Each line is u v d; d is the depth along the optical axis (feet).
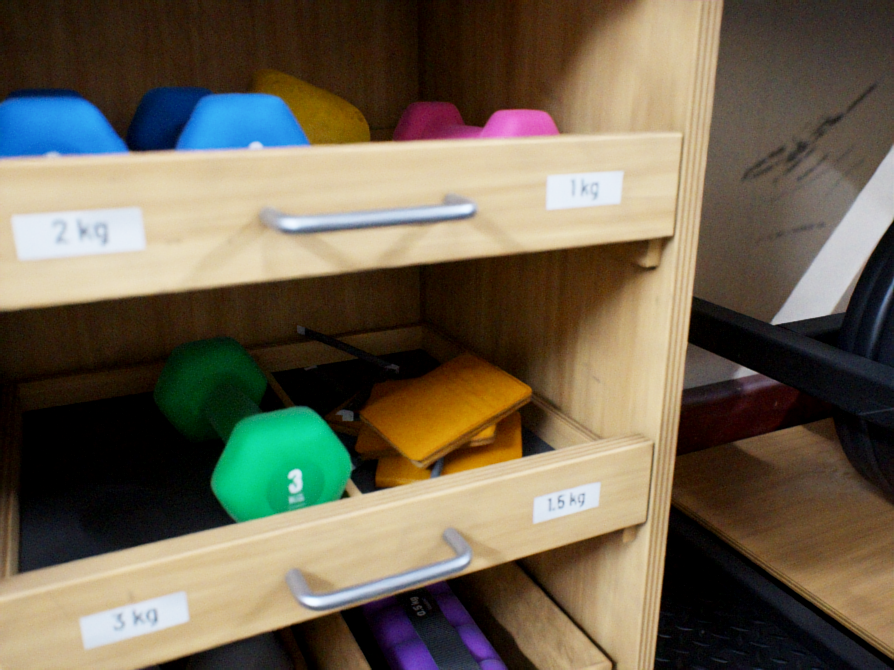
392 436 1.882
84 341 2.416
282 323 2.669
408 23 2.561
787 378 2.497
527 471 1.638
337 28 2.471
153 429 2.172
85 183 1.131
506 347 2.334
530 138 1.438
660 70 1.602
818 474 3.468
